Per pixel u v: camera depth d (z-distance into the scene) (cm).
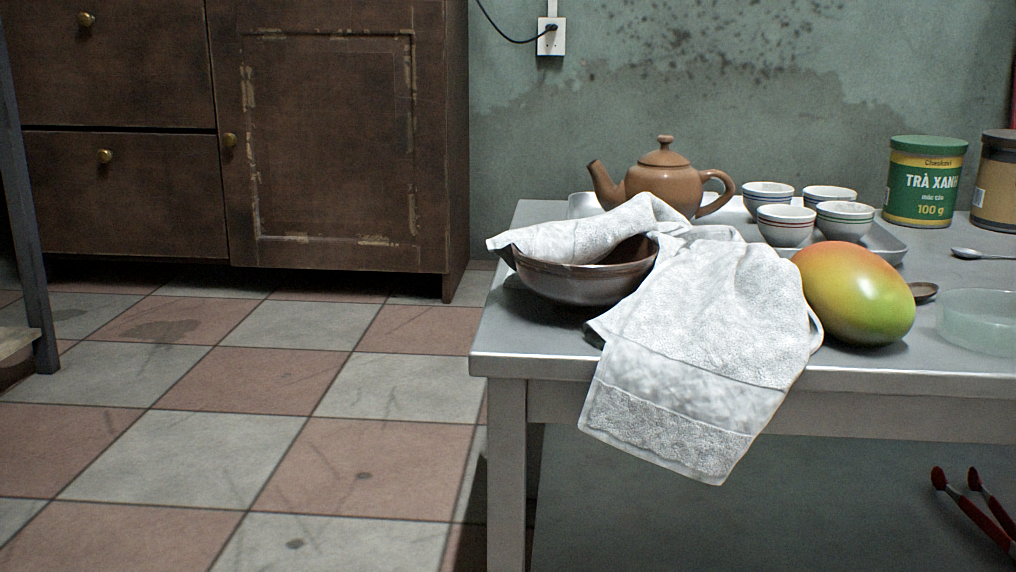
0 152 156.8
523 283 75.1
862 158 229.0
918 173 103.9
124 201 208.2
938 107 223.3
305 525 122.7
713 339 65.3
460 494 130.7
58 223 211.5
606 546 95.4
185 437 146.9
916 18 217.1
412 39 190.4
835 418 69.3
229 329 194.4
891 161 107.3
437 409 157.5
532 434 126.1
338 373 172.2
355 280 228.5
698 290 70.9
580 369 67.5
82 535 120.1
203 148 202.3
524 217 109.7
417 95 194.1
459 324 198.4
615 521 99.9
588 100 230.6
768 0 218.9
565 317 75.5
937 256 94.4
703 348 65.1
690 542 96.2
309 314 203.9
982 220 105.7
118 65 197.9
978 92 221.3
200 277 230.0
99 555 115.8
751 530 98.4
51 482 133.0
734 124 229.2
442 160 198.2
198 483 133.1
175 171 204.7
